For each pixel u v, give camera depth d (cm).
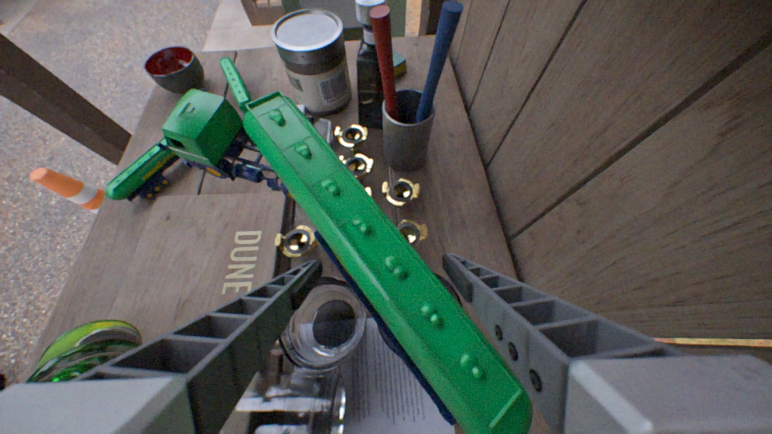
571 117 23.7
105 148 83.9
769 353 12.6
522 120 31.4
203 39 205.0
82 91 181.2
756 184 12.6
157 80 45.1
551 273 28.4
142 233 37.3
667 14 15.6
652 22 16.5
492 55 37.5
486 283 7.5
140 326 30.1
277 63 53.5
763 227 12.4
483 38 39.9
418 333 7.5
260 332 5.8
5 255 128.8
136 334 23.4
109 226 37.9
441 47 25.9
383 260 8.2
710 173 14.2
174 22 216.6
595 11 20.4
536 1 27.1
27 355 108.9
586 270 23.4
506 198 36.9
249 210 36.5
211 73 52.6
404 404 27.6
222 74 52.4
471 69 45.4
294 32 38.0
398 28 112.7
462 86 50.5
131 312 30.8
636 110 17.9
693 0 14.4
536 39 27.6
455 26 24.2
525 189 32.0
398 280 8.1
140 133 45.9
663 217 16.7
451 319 7.8
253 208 36.6
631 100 18.2
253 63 53.7
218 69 53.1
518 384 7.7
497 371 7.5
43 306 117.5
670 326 16.9
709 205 14.4
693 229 15.2
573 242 24.7
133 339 20.7
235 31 208.0
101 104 175.0
